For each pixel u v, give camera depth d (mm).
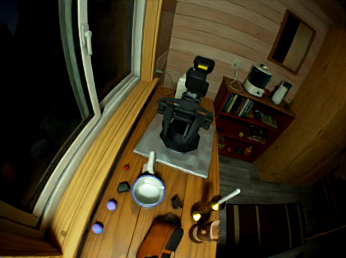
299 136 1055
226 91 1145
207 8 854
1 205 109
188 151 645
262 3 666
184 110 343
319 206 1259
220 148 1721
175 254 358
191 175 586
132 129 761
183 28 1035
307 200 1360
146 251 316
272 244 966
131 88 743
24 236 145
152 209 462
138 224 416
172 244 323
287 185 1548
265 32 856
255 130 1503
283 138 1315
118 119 587
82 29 247
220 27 956
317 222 1058
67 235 251
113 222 403
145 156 611
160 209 467
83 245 347
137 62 751
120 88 685
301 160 1108
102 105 552
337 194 900
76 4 187
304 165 1157
